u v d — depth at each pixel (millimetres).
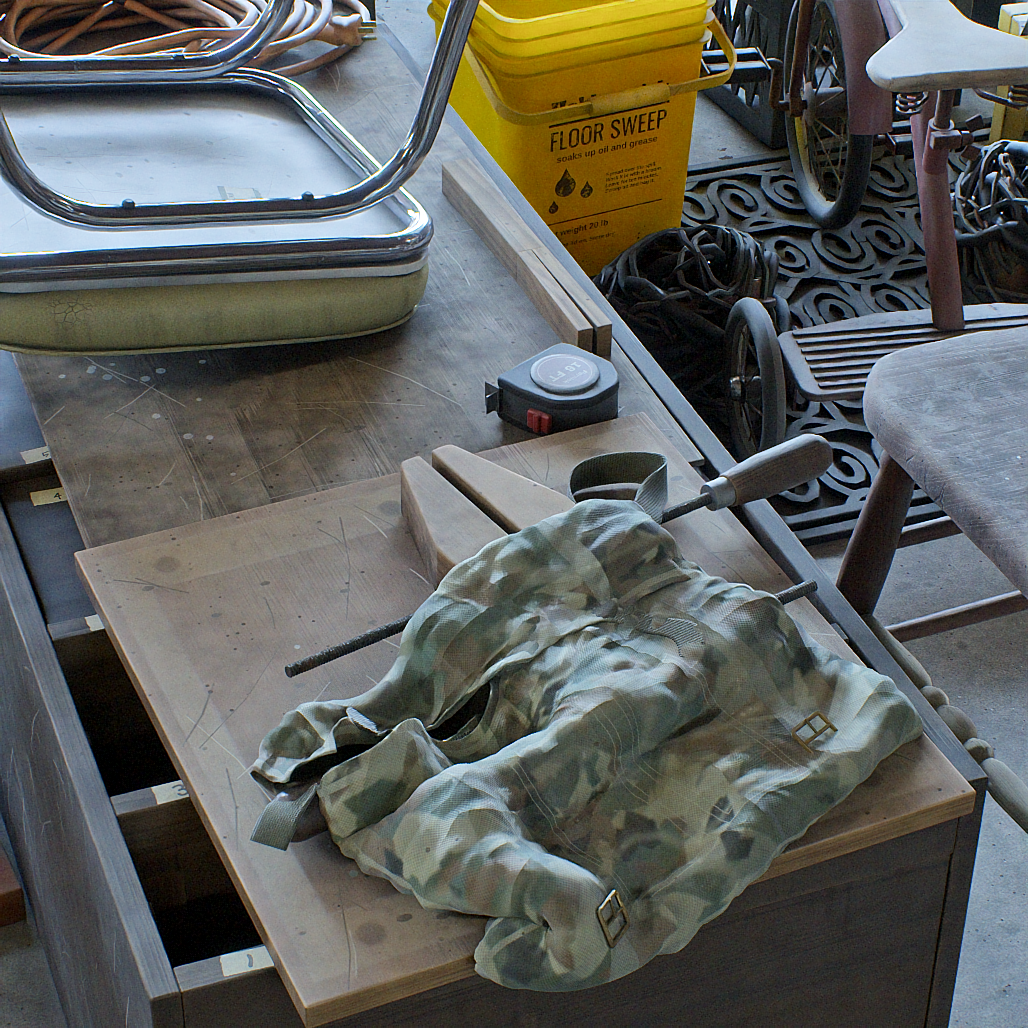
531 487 1755
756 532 1846
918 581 2510
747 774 1533
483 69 2762
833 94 3005
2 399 1985
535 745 1515
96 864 1564
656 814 1519
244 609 1709
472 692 1586
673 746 1556
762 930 1617
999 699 2359
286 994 1483
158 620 1698
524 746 1513
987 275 2837
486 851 1439
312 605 1713
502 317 2062
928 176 2639
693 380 2723
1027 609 2241
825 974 1667
